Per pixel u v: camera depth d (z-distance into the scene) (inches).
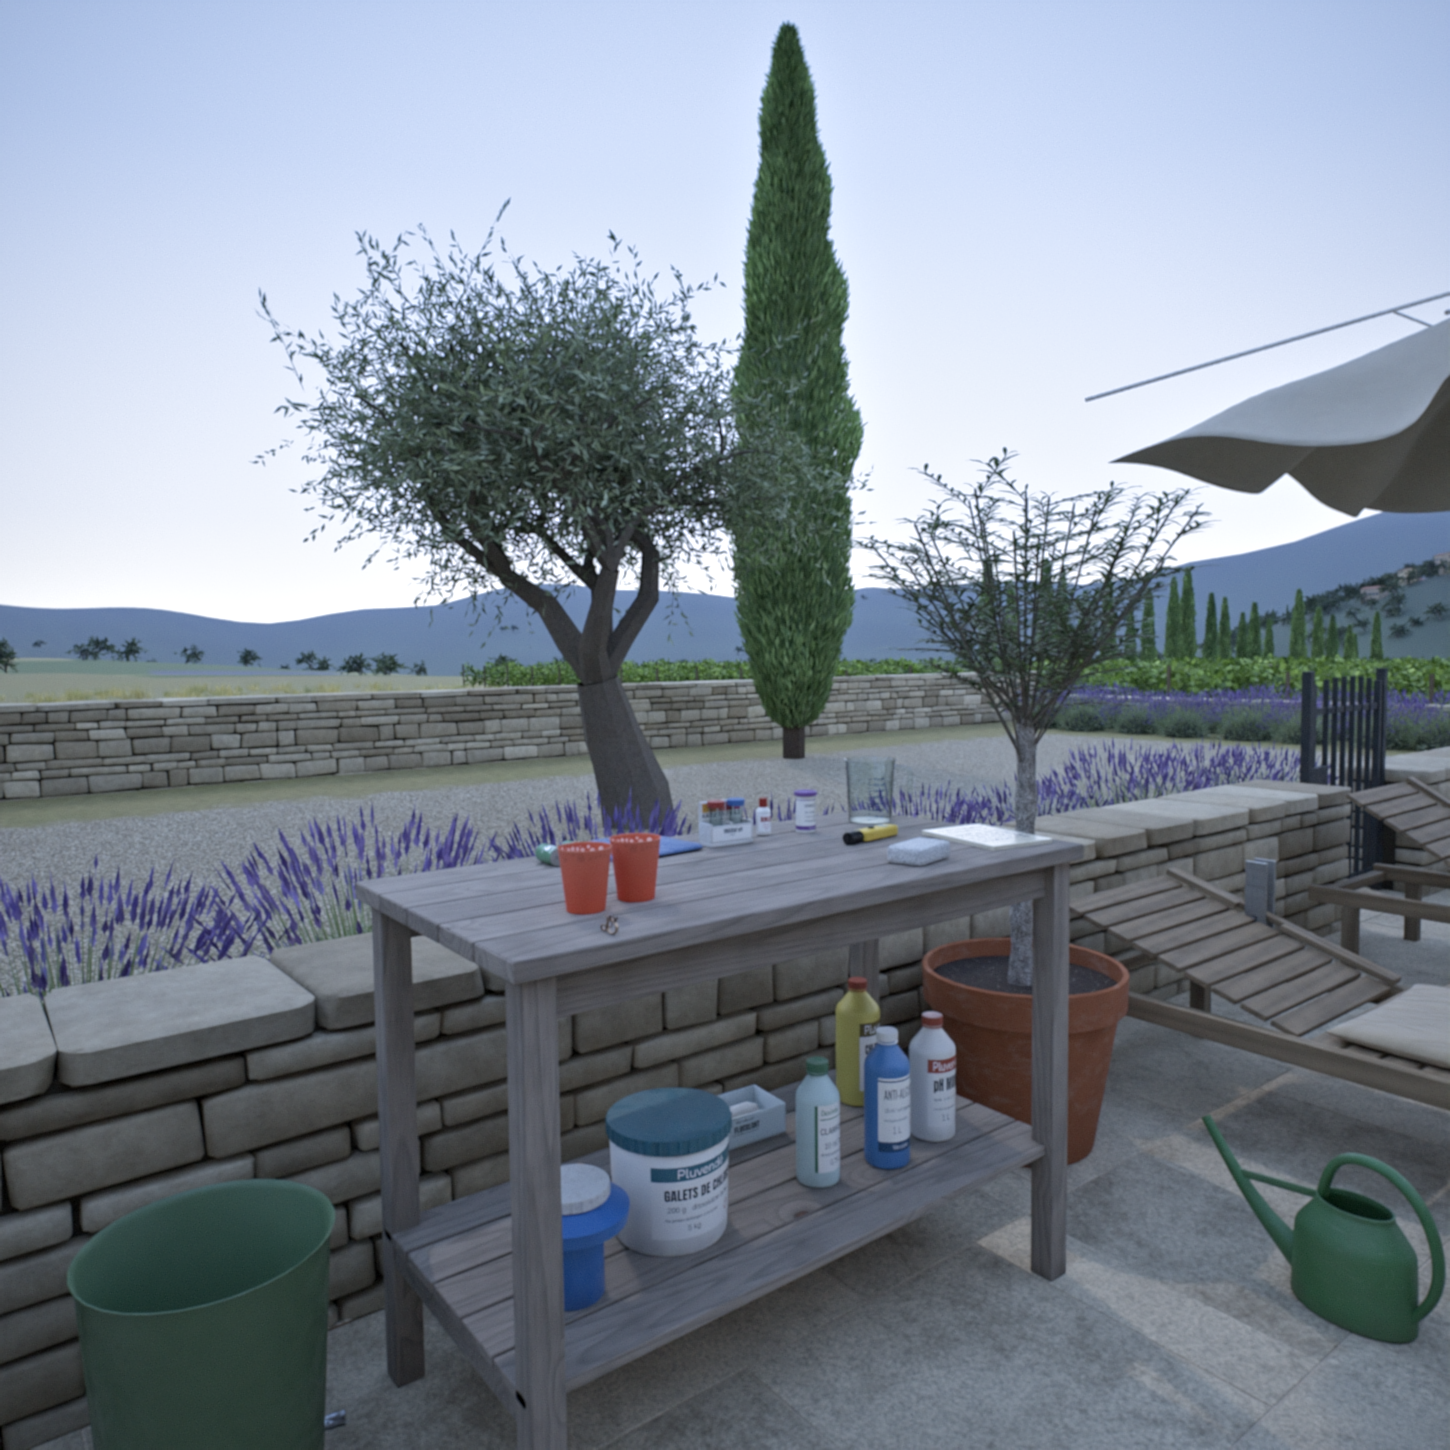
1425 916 148.38
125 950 100.73
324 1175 75.01
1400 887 204.30
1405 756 226.53
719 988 96.78
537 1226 52.59
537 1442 53.12
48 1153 64.66
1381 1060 92.59
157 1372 51.19
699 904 61.44
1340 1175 95.87
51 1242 64.91
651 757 293.62
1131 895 123.70
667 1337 58.67
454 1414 67.01
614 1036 89.65
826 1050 105.21
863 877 68.22
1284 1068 120.29
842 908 63.75
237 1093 71.41
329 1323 75.74
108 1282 57.95
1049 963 78.88
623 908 60.69
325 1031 75.90
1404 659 1429.77
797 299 443.97
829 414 448.49
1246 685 967.11
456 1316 60.40
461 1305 61.14
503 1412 67.13
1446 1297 77.78
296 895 126.36
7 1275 63.46
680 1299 61.46
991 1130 82.70
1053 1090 79.25
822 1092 73.76
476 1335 58.44
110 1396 51.84
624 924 57.10
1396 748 480.65
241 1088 72.01
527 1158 52.09
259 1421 53.59
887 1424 65.69
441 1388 69.40
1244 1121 107.00
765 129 453.51
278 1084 73.00
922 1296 78.66
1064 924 79.18
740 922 58.89
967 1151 79.17
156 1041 67.84
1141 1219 88.89
